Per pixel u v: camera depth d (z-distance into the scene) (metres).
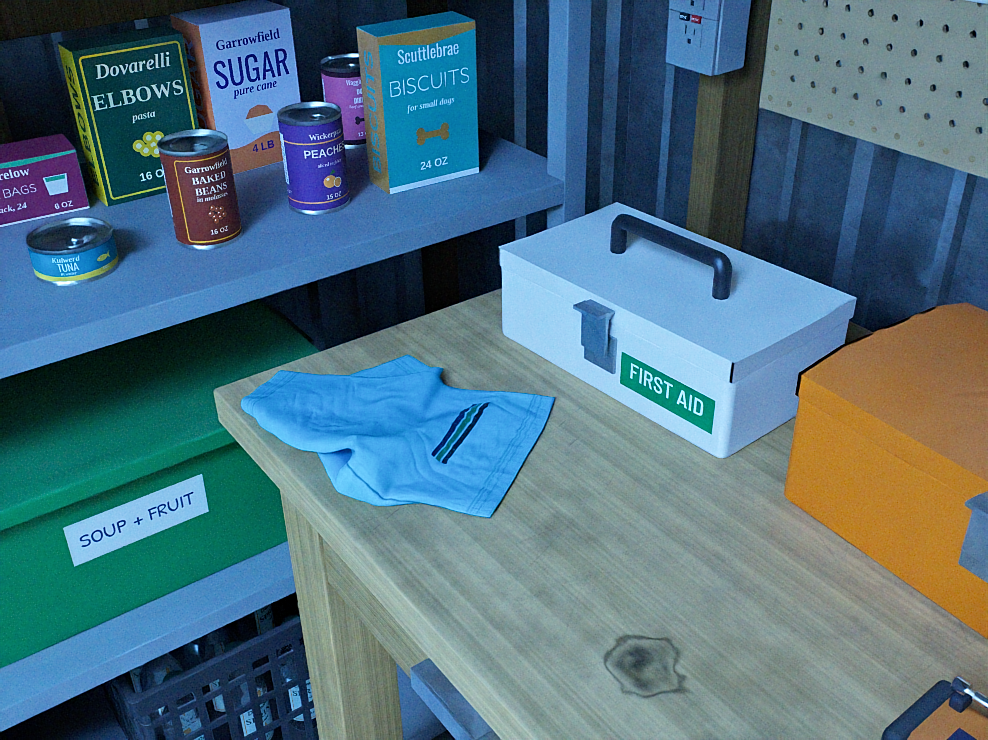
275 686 1.480
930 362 0.791
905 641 0.728
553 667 0.713
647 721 0.674
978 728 0.559
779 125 1.191
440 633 0.743
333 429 0.923
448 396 0.994
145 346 1.353
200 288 1.074
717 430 0.894
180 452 1.165
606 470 0.898
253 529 1.320
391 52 1.194
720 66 1.112
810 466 0.822
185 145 1.124
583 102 1.266
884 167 1.110
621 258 1.023
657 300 0.947
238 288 1.096
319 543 1.039
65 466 1.137
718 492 0.870
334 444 0.879
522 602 0.766
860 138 1.005
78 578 1.195
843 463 0.790
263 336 1.369
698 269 0.999
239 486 1.271
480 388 1.013
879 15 0.947
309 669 1.224
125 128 1.233
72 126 1.434
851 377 0.785
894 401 0.757
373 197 1.272
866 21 0.959
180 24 1.271
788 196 1.216
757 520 0.839
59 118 1.418
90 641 1.230
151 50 1.213
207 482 1.238
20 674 1.190
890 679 0.700
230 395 1.012
